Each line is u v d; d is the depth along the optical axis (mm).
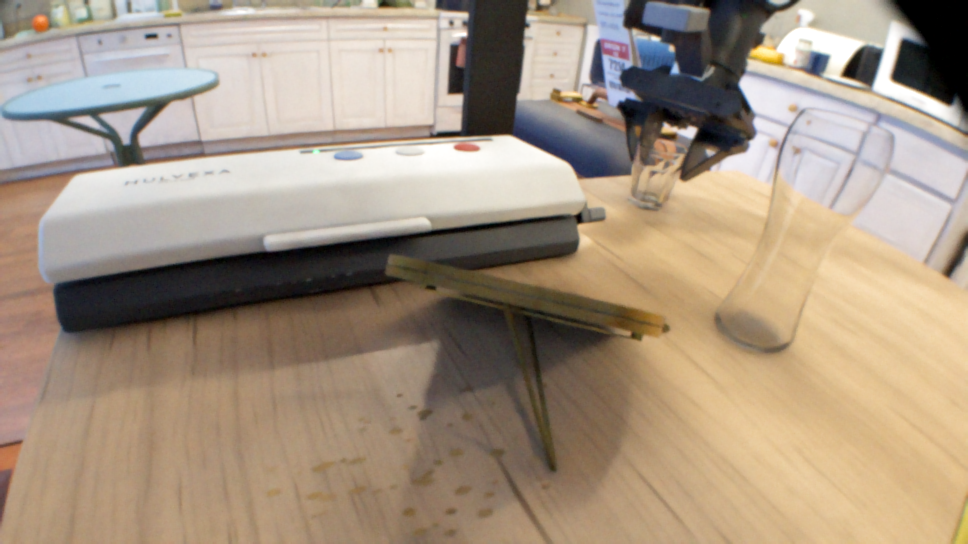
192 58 2893
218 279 288
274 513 192
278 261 300
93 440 215
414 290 329
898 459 224
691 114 399
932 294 369
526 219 357
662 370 273
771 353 291
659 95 408
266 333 284
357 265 314
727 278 364
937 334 320
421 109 3636
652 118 445
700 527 194
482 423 236
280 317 297
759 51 1963
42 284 1938
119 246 257
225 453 214
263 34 2964
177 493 196
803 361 286
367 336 286
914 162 1433
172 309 284
